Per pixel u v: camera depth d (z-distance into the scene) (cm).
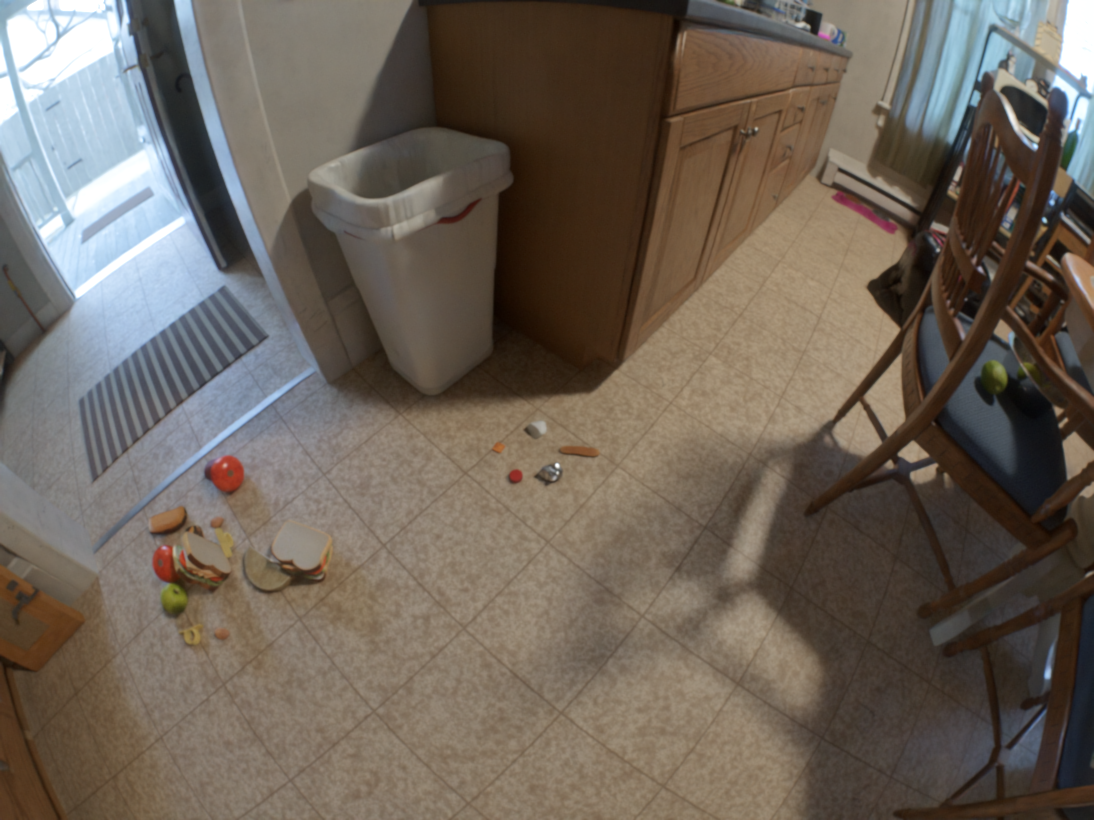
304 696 65.3
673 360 122.3
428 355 100.2
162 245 177.9
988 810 19.1
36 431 99.3
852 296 147.7
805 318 136.8
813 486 95.8
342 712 64.4
